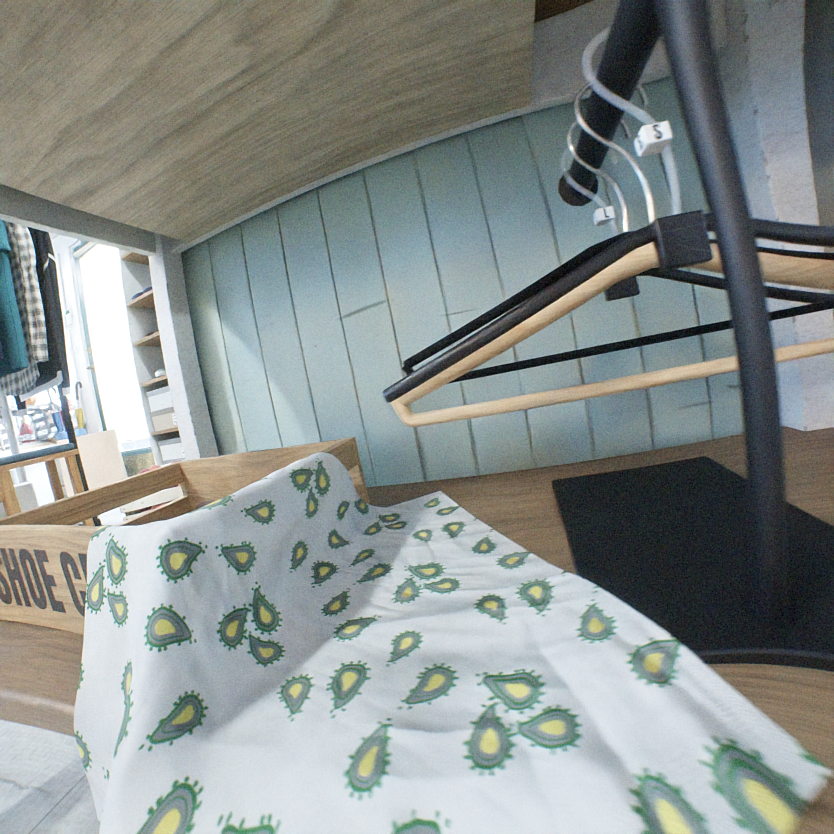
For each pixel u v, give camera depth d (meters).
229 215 0.527
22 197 0.379
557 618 0.183
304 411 0.586
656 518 0.251
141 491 0.440
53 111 0.262
